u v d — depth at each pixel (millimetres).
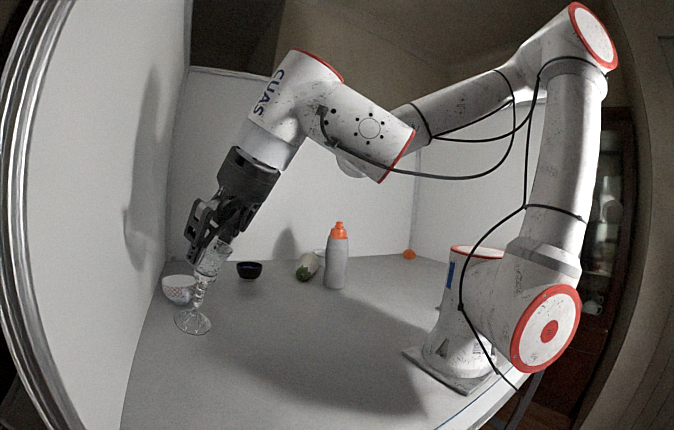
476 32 1527
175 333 431
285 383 349
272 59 1433
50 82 95
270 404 297
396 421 274
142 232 483
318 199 1200
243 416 264
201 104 912
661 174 398
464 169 1200
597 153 213
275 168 308
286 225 1136
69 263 155
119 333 273
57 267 133
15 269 64
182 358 360
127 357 285
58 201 137
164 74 503
